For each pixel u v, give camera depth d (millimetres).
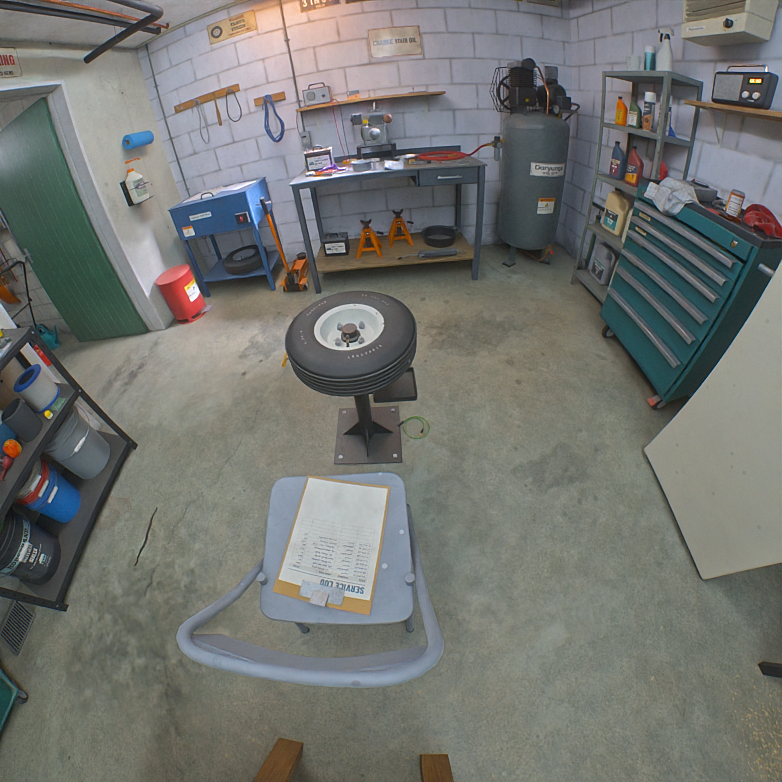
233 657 207
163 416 1508
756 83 340
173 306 2174
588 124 1628
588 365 1313
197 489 1131
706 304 637
